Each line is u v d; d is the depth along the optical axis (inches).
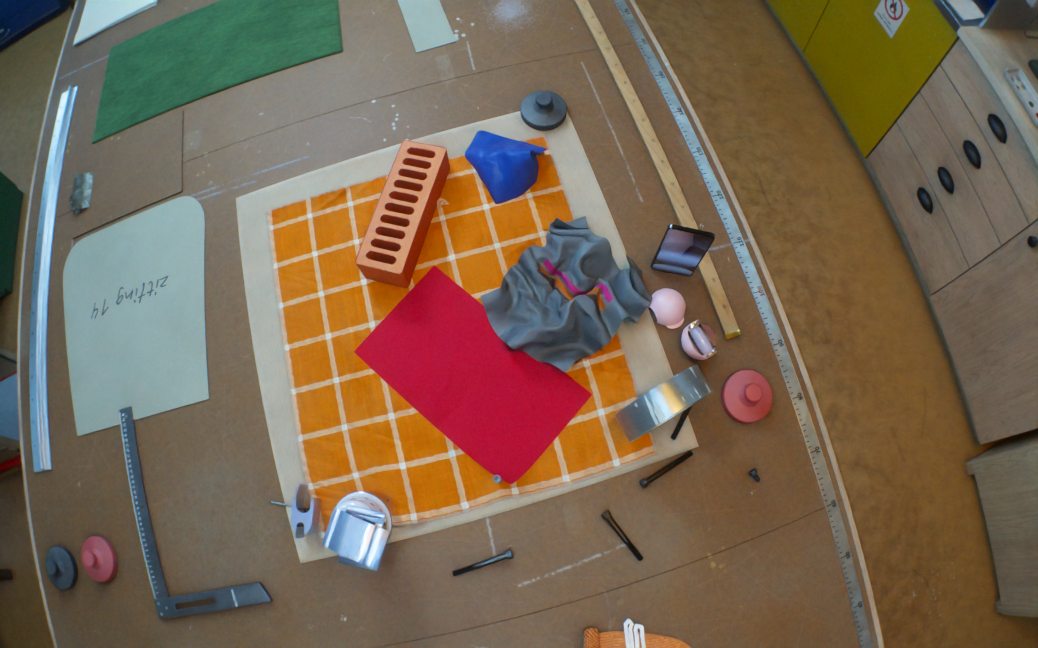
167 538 35.43
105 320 40.55
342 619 34.26
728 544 36.00
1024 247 54.61
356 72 47.94
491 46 48.74
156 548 34.98
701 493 37.14
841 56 80.13
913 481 70.56
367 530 31.18
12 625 60.28
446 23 49.60
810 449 37.91
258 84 47.83
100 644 32.15
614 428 38.48
